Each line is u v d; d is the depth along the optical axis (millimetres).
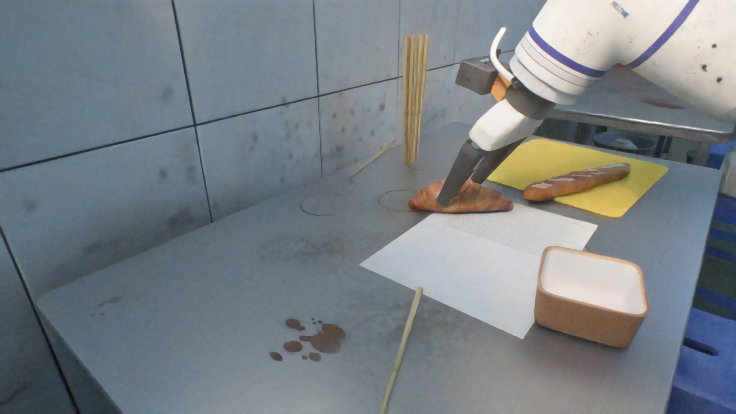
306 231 628
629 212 675
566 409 357
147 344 427
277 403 365
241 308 475
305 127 793
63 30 475
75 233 541
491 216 665
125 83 538
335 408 360
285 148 770
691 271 531
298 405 363
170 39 565
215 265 551
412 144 849
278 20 684
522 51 498
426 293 495
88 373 396
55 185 510
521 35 1425
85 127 517
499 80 556
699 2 401
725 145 1648
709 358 694
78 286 513
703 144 1113
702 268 1684
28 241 505
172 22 561
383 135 986
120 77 531
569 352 414
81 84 502
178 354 415
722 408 619
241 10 631
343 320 457
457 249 580
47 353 555
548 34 466
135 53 537
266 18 667
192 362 406
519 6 1352
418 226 638
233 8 620
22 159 478
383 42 896
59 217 523
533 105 523
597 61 459
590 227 631
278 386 380
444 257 563
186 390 377
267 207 700
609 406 359
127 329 447
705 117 1177
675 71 432
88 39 495
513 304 477
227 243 600
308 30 736
